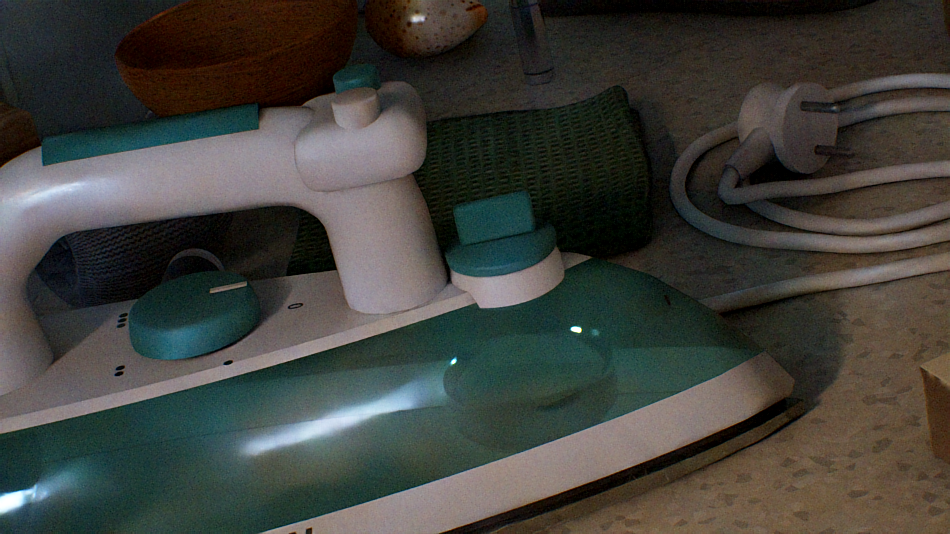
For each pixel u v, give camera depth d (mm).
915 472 629
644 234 804
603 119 898
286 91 963
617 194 820
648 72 976
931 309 717
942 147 835
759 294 744
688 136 898
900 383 678
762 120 834
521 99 979
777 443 661
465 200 846
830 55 949
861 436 654
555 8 1069
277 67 952
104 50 2565
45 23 2579
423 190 863
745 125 837
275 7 1051
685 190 849
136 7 2516
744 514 629
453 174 872
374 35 1050
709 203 833
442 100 999
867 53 942
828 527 613
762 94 838
